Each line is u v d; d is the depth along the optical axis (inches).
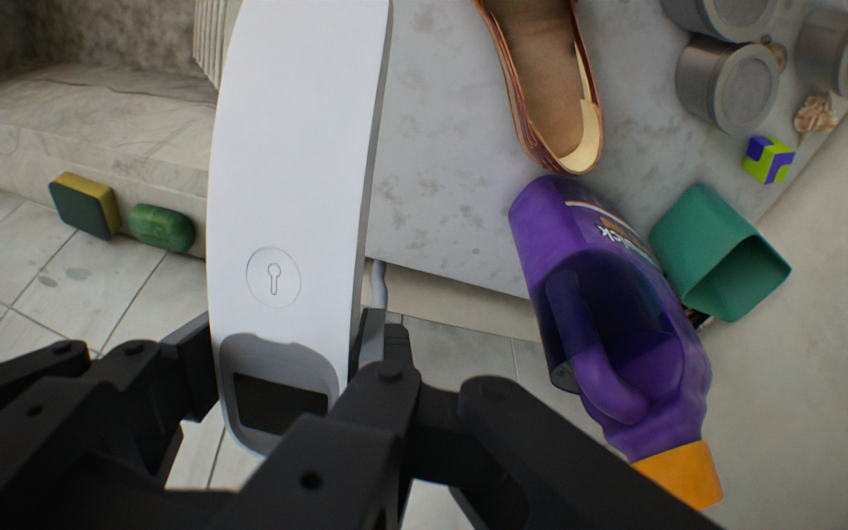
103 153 8.93
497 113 9.76
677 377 5.98
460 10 7.50
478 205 12.44
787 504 7.01
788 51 6.07
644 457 5.73
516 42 7.64
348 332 2.58
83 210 9.45
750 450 10.10
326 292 2.51
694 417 5.47
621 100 8.97
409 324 15.01
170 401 2.05
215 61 10.99
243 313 2.56
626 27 7.23
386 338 3.27
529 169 11.20
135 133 9.89
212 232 2.41
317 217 2.38
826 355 7.81
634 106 9.05
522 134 9.12
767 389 10.42
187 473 7.33
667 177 10.87
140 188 10.29
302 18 2.02
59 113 8.80
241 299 2.54
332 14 2.02
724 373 13.31
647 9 6.68
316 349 2.62
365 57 2.11
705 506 4.08
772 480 8.27
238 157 2.27
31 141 7.81
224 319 2.58
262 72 2.12
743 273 11.87
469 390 2.02
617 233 9.00
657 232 12.30
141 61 13.63
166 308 10.75
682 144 9.76
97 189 9.58
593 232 8.46
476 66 8.69
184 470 7.35
